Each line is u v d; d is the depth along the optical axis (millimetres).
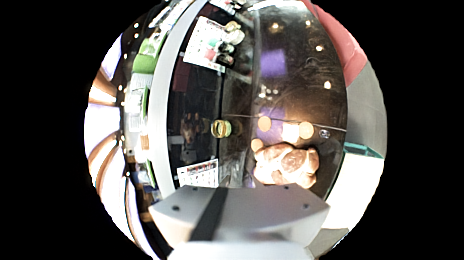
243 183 433
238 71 412
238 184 454
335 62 148
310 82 230
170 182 341
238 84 418
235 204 69
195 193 83
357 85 354
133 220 959
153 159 286
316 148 237
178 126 368
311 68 216
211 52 320
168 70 271
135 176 4010
